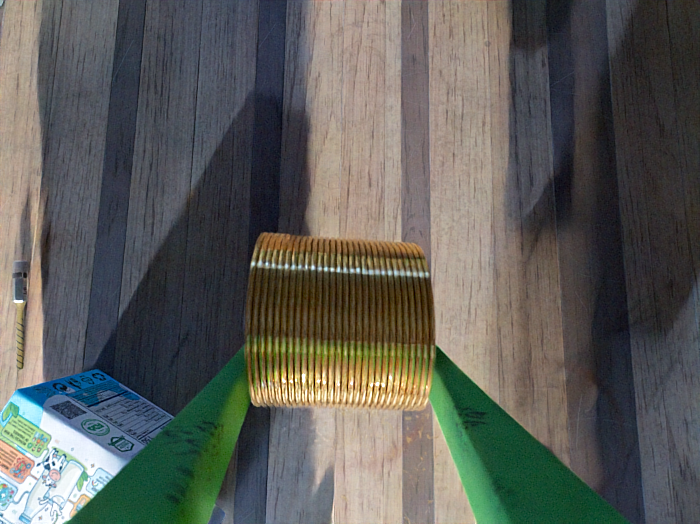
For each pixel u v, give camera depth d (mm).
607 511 75
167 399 246
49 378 249
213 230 260
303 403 138
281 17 279
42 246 260
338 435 241
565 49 272
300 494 237
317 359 127
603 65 270
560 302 249
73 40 280
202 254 258
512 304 249
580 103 266
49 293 256
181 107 272
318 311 127
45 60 278
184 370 248
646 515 232
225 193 263
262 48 276
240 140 268
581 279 251
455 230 256
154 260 258
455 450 108
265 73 274
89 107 273
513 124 265
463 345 247
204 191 263
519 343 246
